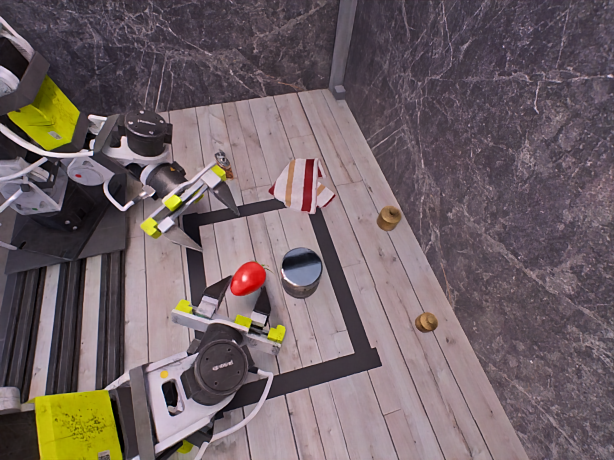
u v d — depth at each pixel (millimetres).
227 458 438
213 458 437
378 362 508
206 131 757
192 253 593
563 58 290
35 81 349
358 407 475
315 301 556
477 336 505
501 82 360
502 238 409
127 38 619
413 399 484
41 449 201
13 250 544
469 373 506
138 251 591
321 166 712
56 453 207
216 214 639
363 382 493
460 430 466
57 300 509
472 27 382
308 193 667
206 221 629
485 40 368
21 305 508
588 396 340
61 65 630
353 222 642
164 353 503
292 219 640
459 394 490
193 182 500
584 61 274
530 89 328
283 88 821
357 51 701
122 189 617
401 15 515
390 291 571
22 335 480
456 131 449
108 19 583
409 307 557
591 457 353
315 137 761
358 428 462
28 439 198
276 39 702
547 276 357
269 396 478
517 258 393
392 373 501
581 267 317
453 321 547
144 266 576
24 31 565
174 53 669
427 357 516
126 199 611
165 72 699
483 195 425
